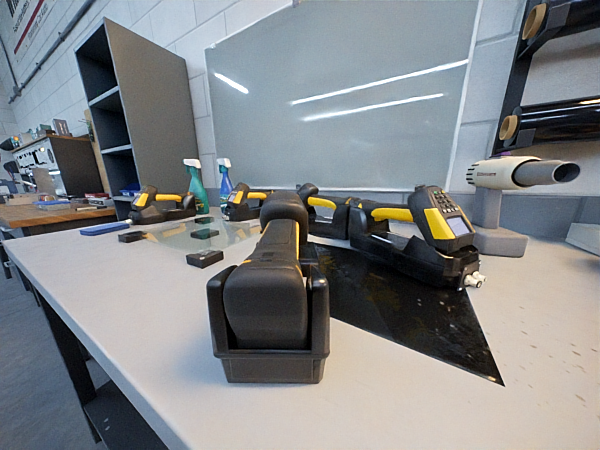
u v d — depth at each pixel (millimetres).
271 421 142
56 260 437
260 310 132
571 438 132
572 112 400
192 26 986
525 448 127
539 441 130
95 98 963
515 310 252
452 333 217
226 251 470
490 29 507
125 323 242
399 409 148
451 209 313
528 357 188
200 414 147
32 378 1075
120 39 819
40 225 966
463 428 137
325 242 520
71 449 790
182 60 1039
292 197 263
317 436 134
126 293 305
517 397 155
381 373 175
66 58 1782
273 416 145
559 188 509
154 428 165
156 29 1120
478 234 427
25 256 465
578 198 498
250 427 139
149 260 427
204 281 336
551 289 296
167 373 179
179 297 292
